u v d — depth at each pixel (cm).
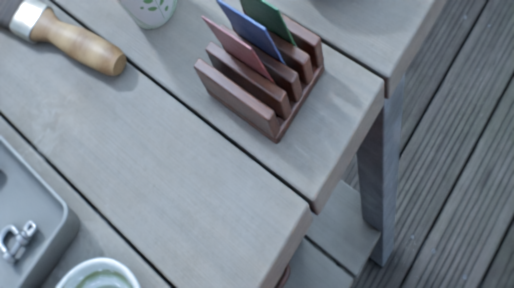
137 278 44.6
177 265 44.2
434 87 136.7
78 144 50.9
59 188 49.7
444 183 127.2
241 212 44.6
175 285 43.6
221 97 46.9
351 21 49.0
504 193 123.2
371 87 46.1
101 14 56.5
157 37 53.6
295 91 44.1
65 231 45.0
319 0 50.7
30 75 55.6
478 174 126.1
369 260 124.6
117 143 50.0
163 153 48.4
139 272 44.8
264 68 41.6
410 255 122.9
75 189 51.5
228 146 47.1
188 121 49.1
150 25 53.5
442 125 132.6
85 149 50.5
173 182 47.1
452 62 139.4
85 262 43.6
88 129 51.3
